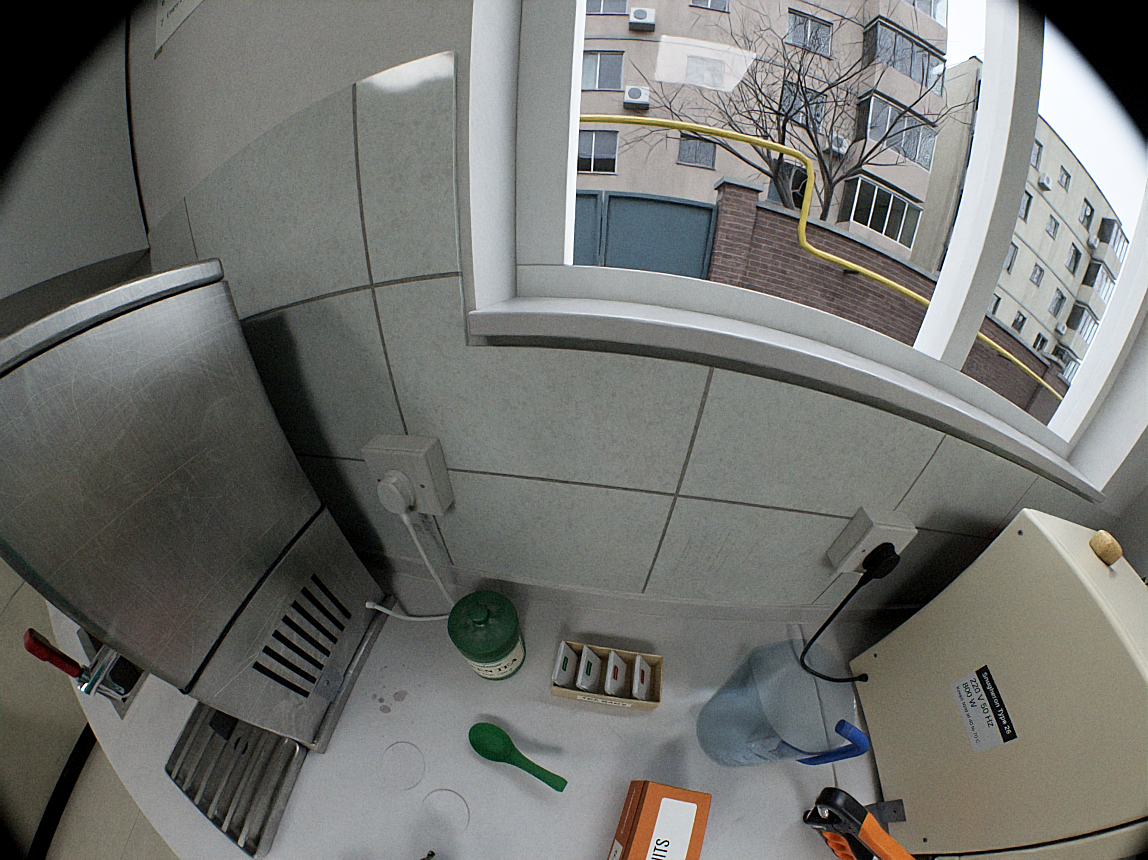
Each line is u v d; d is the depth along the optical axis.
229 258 0.170
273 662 0.221
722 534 0.348
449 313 0.223
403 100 0.106
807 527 0.324
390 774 0.264
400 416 0.296
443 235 0.181
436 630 0.425
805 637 0.430
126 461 0.088
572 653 0.393
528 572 0.447
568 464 0.312
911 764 0.197
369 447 0.290
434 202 0.163
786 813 0.237
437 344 0.242
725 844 0.222
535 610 0.467
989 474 0.220
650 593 0.445
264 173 0.122
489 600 0.357
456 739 0.313
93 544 0.065
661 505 0.331
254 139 0.099
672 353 0.233
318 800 0.214
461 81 0.104
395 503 0.297
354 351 0.249
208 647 0.151
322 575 0.304
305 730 0.247
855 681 0.346
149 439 0.104
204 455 0.153
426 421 0.297
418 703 0.340
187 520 0.141
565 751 0.315
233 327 0.154
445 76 0.097
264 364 0.260
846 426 0.236
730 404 0.247
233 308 0.148
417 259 0.193
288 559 0.253
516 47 0.123
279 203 0.145
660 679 0.355
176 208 0.112
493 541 0.410
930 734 0.191
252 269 0.184
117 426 0.079
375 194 0.155
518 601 0.477
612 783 0.287
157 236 0.124
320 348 0.247
